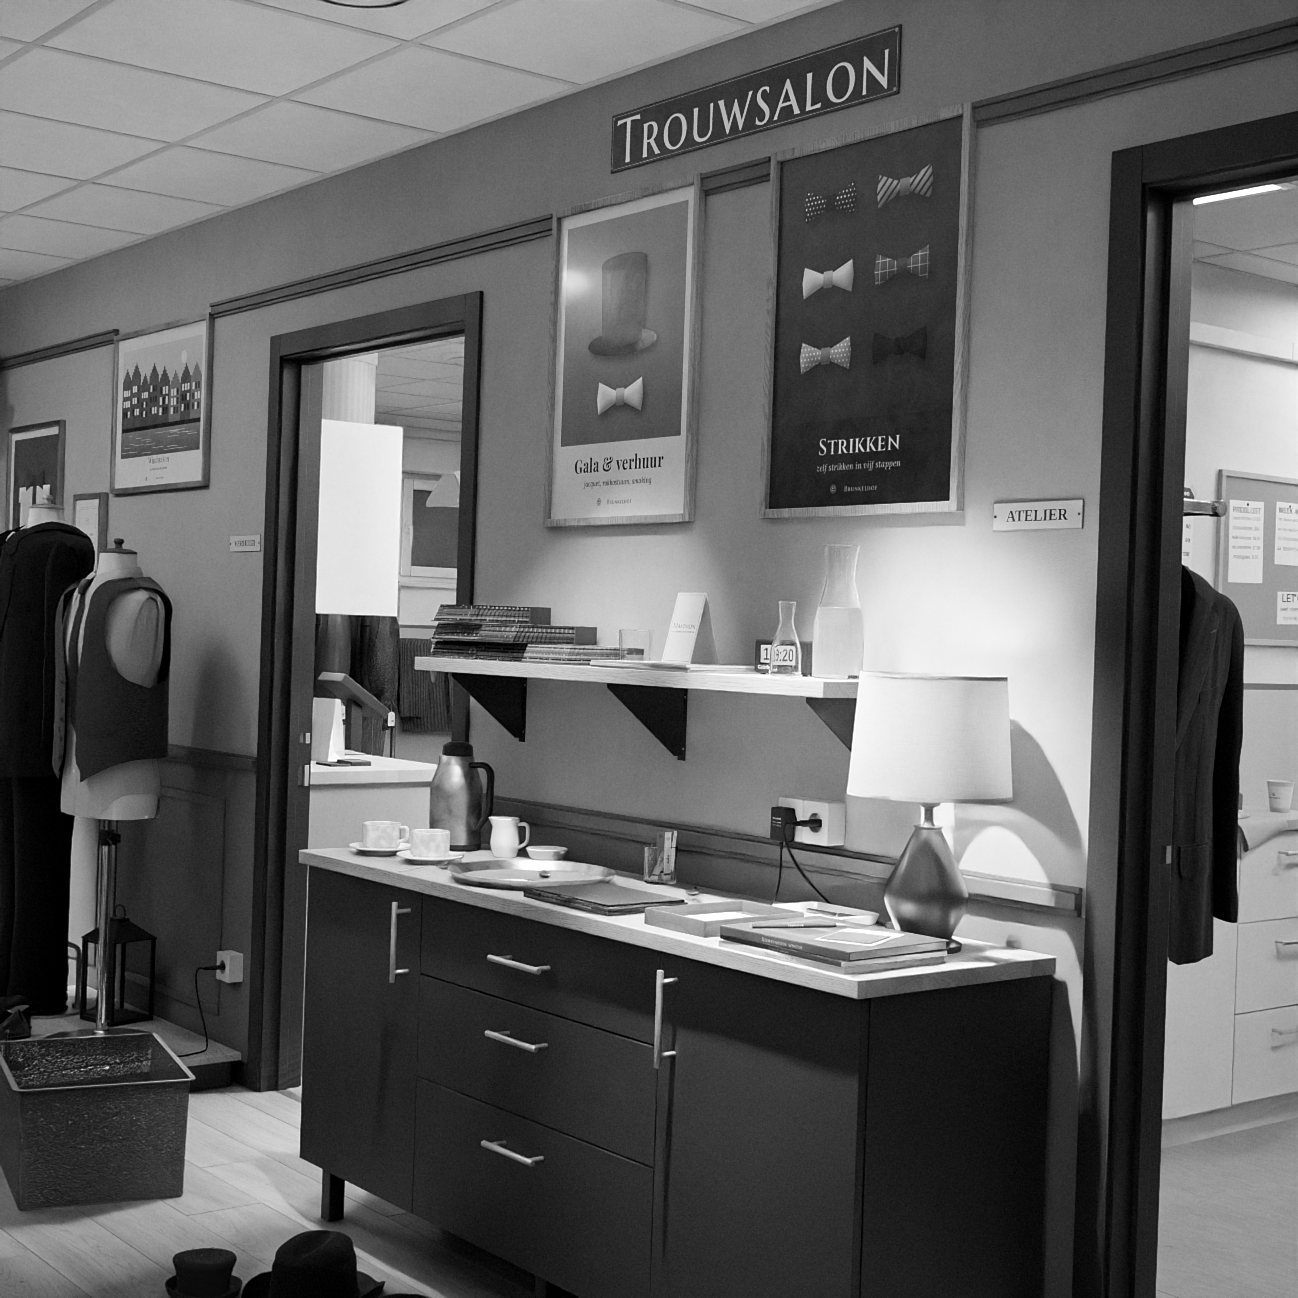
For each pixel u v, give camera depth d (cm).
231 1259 386.2
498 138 465.8
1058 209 327.7
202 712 589.7
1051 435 327.8
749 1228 314.6
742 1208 316.1
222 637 579.8
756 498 387.8
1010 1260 318.4
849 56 368.7
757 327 388.7
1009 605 334.4
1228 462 624.9
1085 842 320.1
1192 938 365.7
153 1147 447.6
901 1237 302.0
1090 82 320.8
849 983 294.6
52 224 612.0
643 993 338.2
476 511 469.9
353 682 899.8
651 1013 336.3
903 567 354.8
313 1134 432.0
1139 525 313.6
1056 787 325.2
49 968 599.4
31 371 711.7
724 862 393.1
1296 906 550.8
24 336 718.3
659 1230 333.2
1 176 546.8
